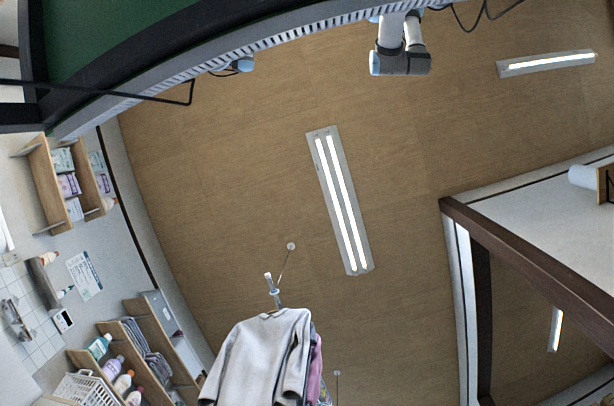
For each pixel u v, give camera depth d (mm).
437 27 1975
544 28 1880
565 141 2084
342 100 2148
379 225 2342
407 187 2263
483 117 2104
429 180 2241
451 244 2194
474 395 2156
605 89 1930
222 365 1155
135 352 1519
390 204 2301
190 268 2529
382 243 2374
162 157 2318
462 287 2107
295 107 2178
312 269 2457
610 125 2000
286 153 2258
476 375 2049
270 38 406
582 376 2682
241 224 2404
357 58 2072
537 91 2016
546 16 1851
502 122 2100
